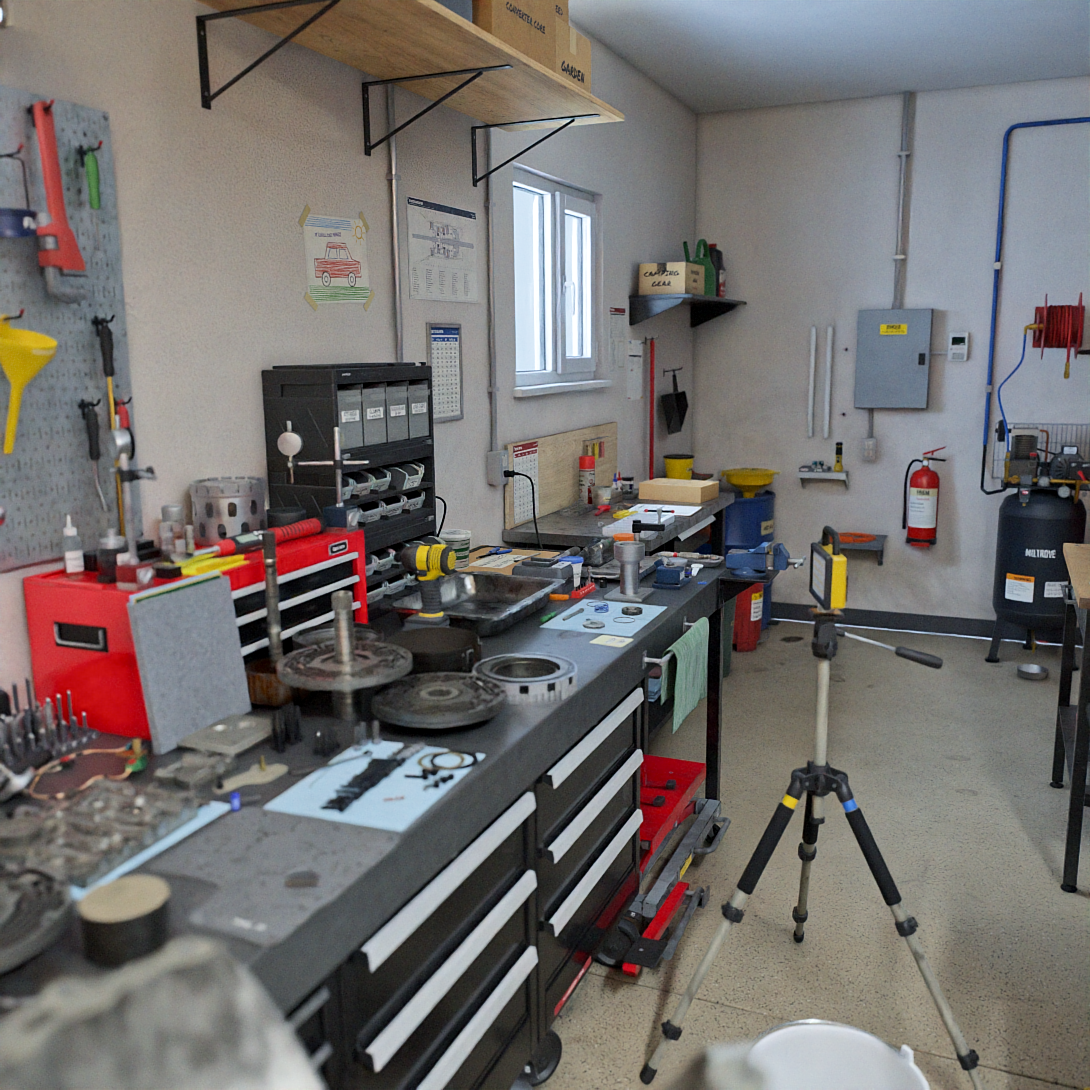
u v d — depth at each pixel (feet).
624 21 13.209
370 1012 4.916
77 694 6.137
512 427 12.332
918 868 10.283
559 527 12.353
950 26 13.574
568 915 7.056
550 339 13.577
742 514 18.308
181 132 7.151
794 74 15.914
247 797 5.211
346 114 8.890
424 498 9.328
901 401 17.758
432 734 6.029
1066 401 17.086
